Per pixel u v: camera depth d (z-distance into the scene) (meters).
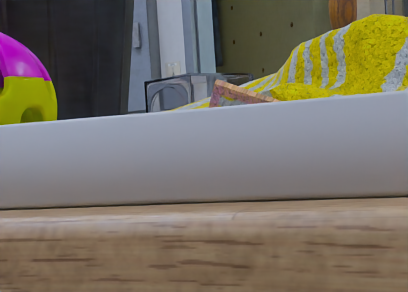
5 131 0.233
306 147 0.196
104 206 0.222
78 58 0.768
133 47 3.139
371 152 0.190
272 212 0.174
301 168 0.197
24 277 0.196
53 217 0.199
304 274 0.167
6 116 0.364
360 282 0.163
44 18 0.743
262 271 0.171
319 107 0.195
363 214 0.164
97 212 0.204
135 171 0.216
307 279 0.167
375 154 0.189
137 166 0.216
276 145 0.199
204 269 0.176
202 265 0.177
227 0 5.215
